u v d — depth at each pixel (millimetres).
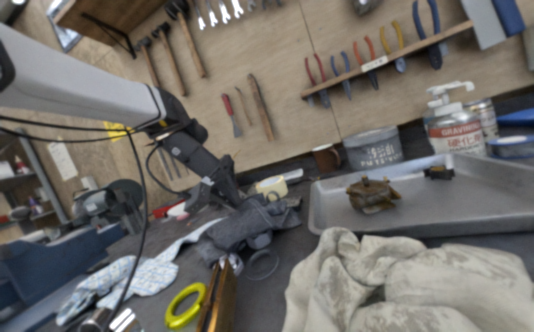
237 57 665
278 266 235
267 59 634
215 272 211
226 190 320
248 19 625
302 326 141
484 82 481
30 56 130
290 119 654
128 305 264
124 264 319
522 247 155
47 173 1290
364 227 205
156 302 249
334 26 555
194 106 763
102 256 408
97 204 749
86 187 1126
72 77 156
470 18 438
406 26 504
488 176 253
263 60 639
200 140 370
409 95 535
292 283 191
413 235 197
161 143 308
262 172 760
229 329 166
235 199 340
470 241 177
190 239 389
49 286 325
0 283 292
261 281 220
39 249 327
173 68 712
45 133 1196
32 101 138
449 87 310
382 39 495
